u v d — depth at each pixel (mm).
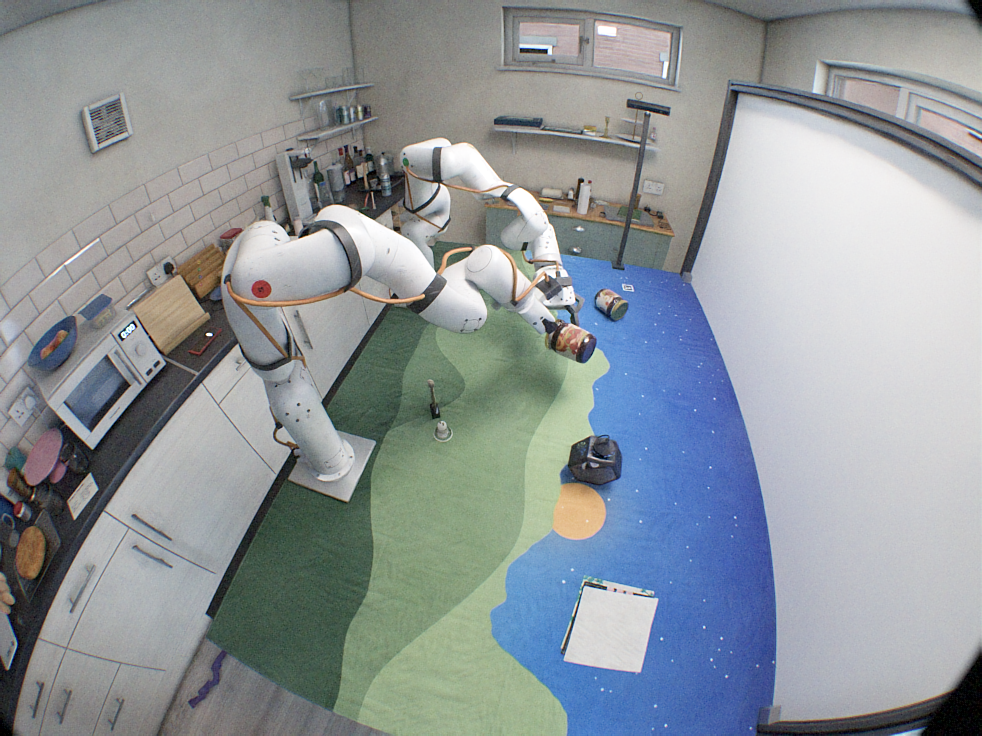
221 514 1166
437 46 1958
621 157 2137
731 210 1034
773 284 773
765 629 410
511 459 827
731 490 695
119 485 694
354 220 439
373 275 532
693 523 651
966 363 143
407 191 1028
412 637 517
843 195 452
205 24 966
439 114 2313
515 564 632
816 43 732
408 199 1045
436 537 682
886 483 279
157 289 1190
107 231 935
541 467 806
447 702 415
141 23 661
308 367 1696
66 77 479
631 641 475
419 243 1144
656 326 1190
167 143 1093
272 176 1814
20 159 440
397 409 949
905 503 218
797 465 559
